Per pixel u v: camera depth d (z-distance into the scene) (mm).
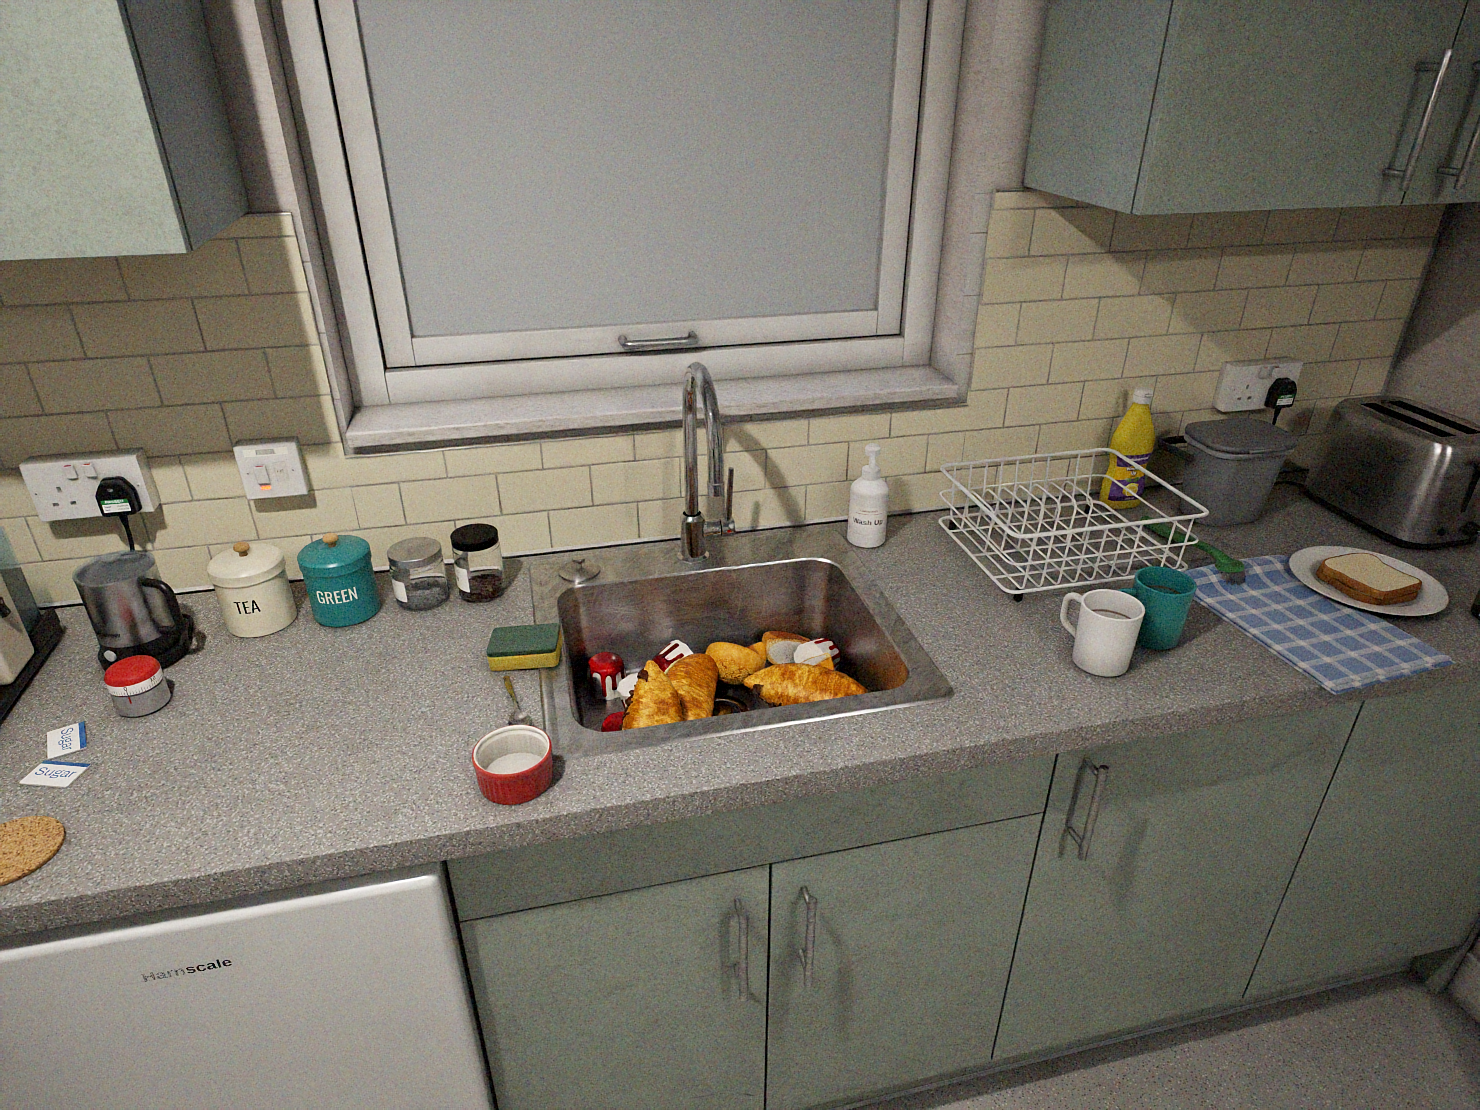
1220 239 1610
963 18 1443
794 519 1672
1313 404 1832
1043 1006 1544
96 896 950
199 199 1041
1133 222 1556
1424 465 1541
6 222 934
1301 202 1272
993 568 1539
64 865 978
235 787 1081
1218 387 1748
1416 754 1457
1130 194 1235
